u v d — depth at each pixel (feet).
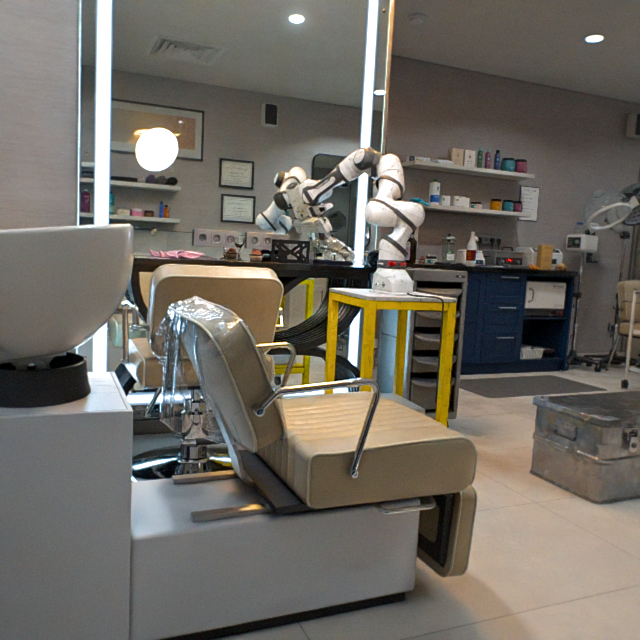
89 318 4.212
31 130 9.044
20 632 4.196
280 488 5.203
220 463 8.692
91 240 3.973
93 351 9.649
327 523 5.183
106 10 9.149
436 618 5.422
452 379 11.073
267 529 4.972
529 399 14.319
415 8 13.420
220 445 9.850
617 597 5.920
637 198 18.180
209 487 5.554
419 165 16.676
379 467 4.936
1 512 4.059
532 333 19.359
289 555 5.078
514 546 6.872
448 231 17.956
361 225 11.195
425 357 10.814
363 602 5.499
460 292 10.832
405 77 16.830
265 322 7.813
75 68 9.173
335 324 9.186
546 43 15.140
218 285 7.271
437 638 5.138
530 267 17.387
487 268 16.558
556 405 8.796
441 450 5.164
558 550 6.831
